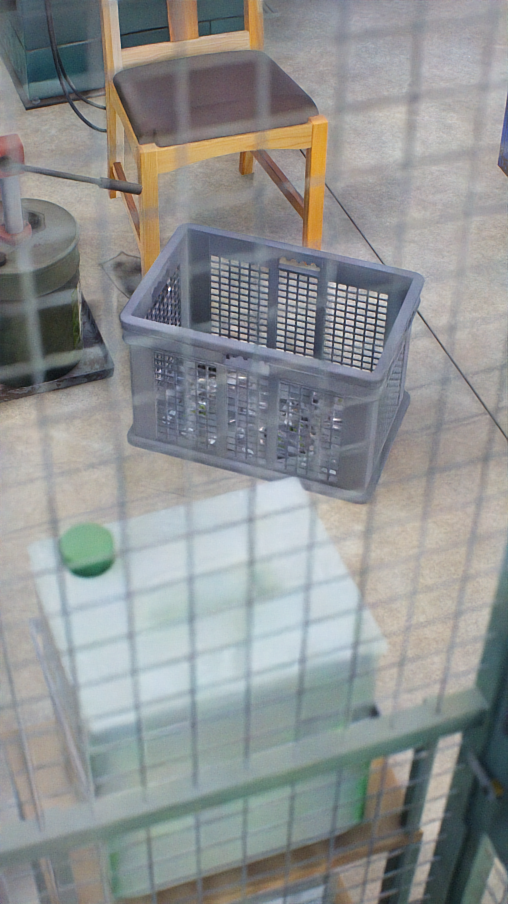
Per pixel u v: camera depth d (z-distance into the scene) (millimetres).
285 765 1340
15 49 4342
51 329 3272
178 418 3266
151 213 856
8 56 4507
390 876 1789
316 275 3195
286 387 3359
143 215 854
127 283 887
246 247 3205
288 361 2899
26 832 75
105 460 988
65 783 1752
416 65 841
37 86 4278
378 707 1564
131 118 3404
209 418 3120
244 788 1331
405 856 1738
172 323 3302
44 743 1795
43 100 4313
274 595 1164
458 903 1630
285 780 1347
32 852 74
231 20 4353
